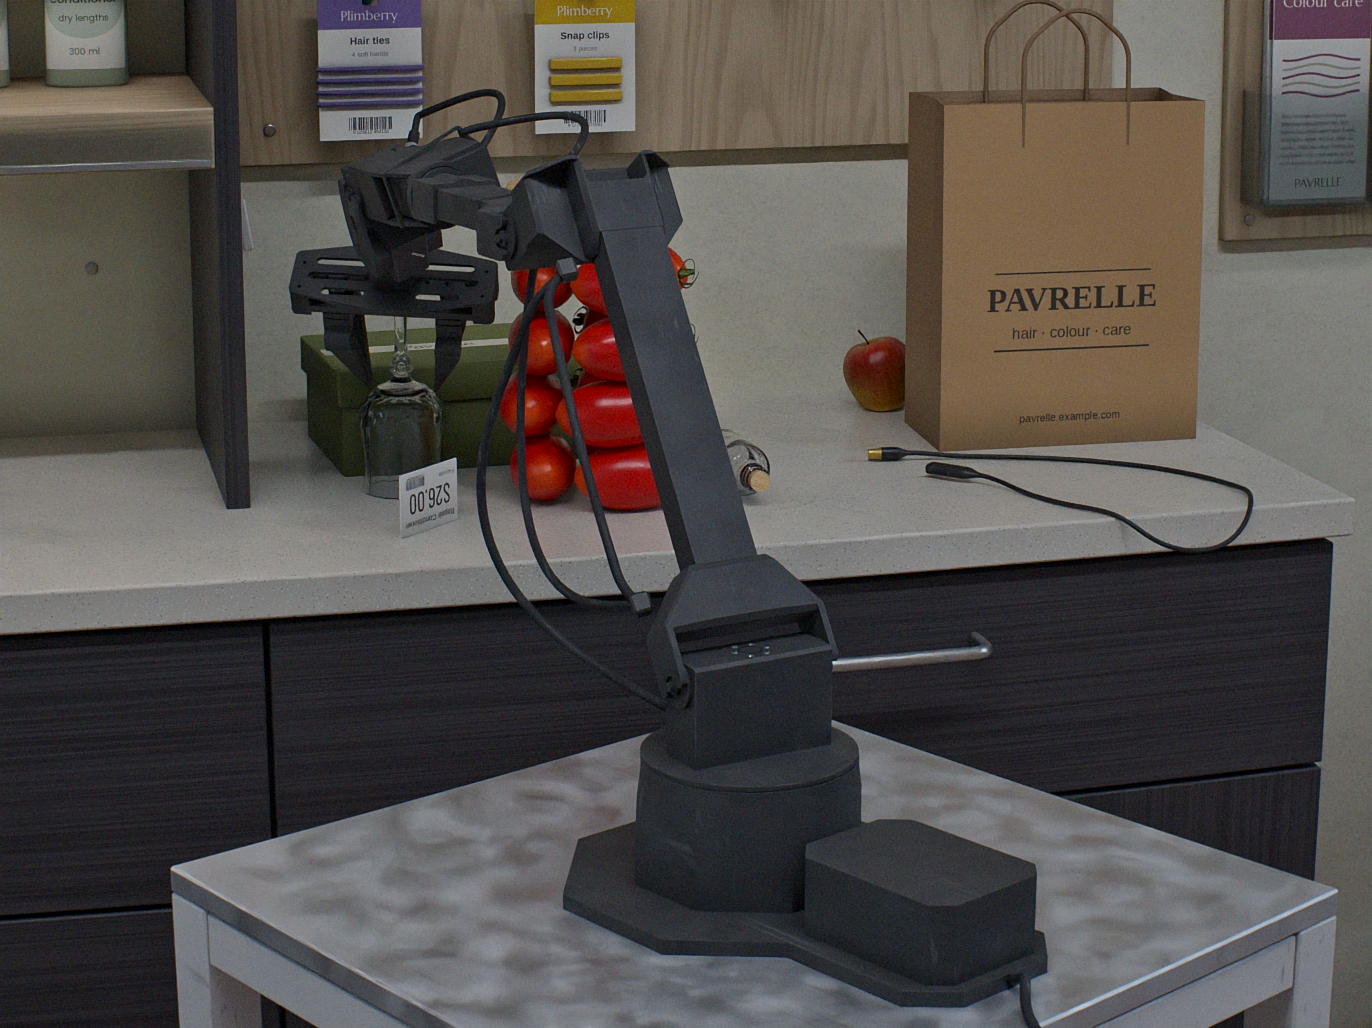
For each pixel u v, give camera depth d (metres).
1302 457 2.584
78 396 2.270
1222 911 1.503
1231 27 2.483
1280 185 2.500
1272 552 2.060
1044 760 2.038
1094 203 2.212
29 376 2.257
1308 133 2.499
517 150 2.330
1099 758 2.049
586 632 1.930
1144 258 2.227
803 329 2.436
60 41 2.126
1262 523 2.043
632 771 1.738
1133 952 1.450
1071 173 2.205
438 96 2.306
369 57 2.250
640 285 1.600
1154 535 2.021
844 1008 1.385
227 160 1.995
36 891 1.857
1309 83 2.492
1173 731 2.062
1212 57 2.498
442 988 1.409
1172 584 2.042
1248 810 2.090
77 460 2.184
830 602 1.974
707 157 2.390
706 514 1.552
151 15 2.238
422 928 1.487
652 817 1.510
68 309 2.257
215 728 1.872
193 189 2.216
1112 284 2.225
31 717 1.838
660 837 1.507
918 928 1.391
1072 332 2.225
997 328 2.212
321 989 1.463
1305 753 2.095
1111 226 2.217
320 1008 1.466
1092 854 1.592
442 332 2.021
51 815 1.851
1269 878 1.550
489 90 2.043
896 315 2.457
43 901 1.859
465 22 2.302
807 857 1.450
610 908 1.494
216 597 1.848
